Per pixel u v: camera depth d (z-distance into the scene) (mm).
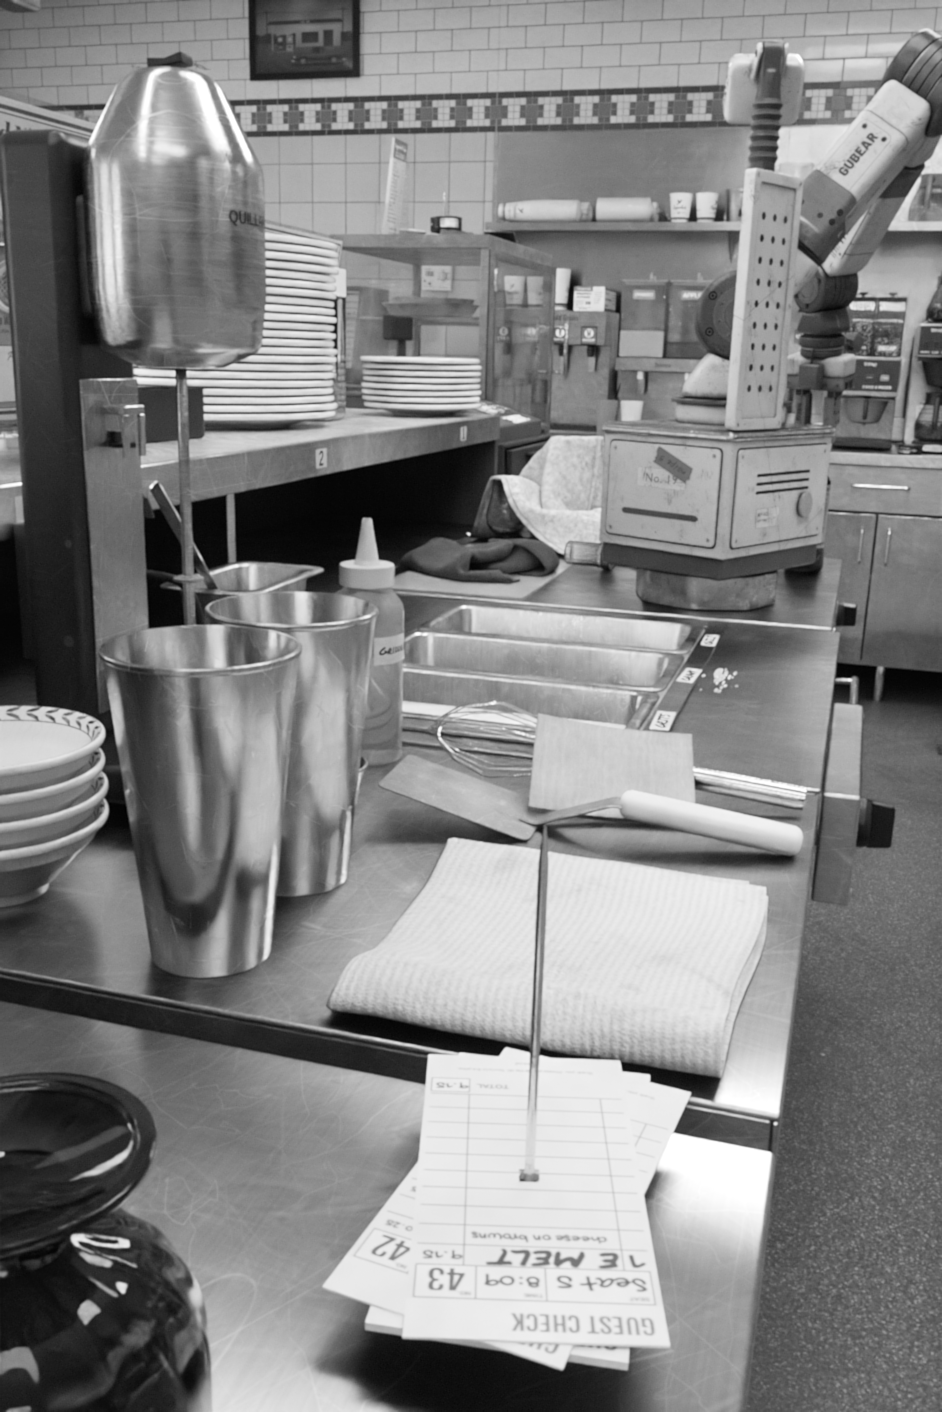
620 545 1721
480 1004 618
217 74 5455
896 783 3779
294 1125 551
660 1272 469
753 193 1484
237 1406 405
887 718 4467
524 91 5110
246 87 5433
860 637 4584
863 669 5170
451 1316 416
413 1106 568
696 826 868
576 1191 480
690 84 4924
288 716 660
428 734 1117
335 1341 432
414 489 2499
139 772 641
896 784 3770
